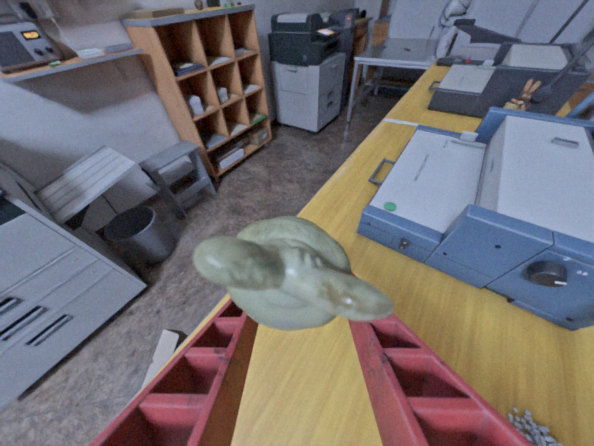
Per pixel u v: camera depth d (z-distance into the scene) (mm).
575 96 2316
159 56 1274
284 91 2368
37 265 822
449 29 1767
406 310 336
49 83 1145
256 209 1772
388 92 3362
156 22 1153
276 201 1824
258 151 2396
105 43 1255
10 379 904
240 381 68
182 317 1216
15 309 823
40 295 868
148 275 1413
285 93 2377
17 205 715
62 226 878
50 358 1002
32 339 935
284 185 1963
